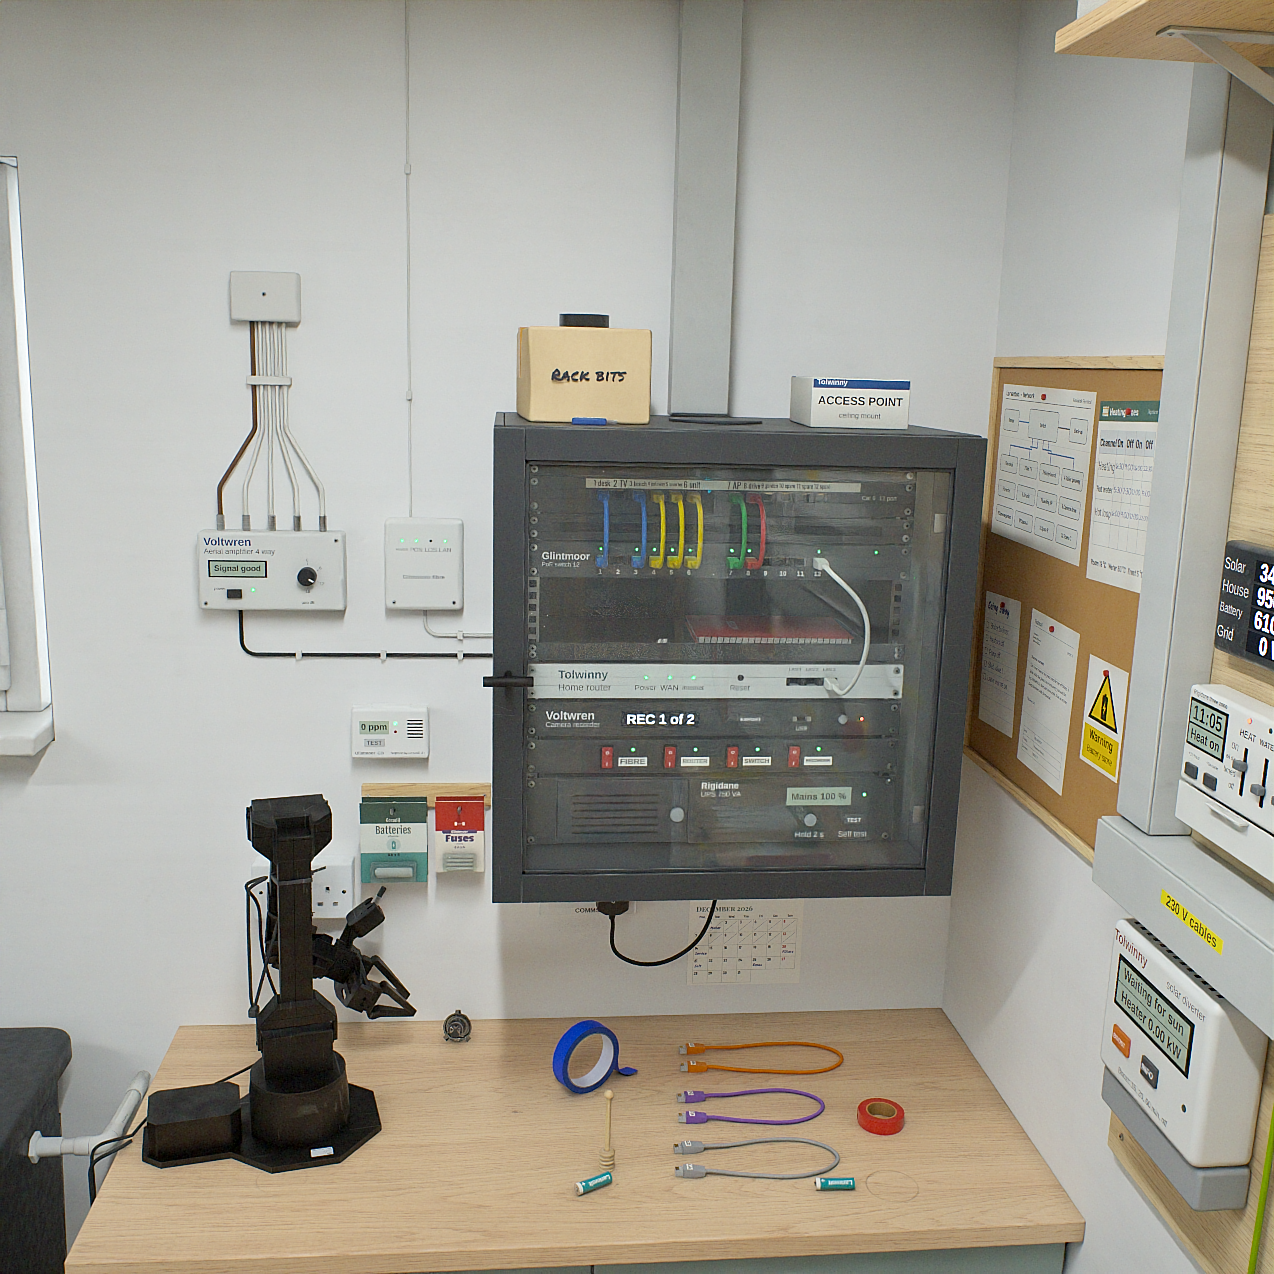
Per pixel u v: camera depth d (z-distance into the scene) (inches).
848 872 62.05
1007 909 71.97
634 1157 65.96
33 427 69.90
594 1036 77.85
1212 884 46.54
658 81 69.28
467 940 78.41
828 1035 78.67
